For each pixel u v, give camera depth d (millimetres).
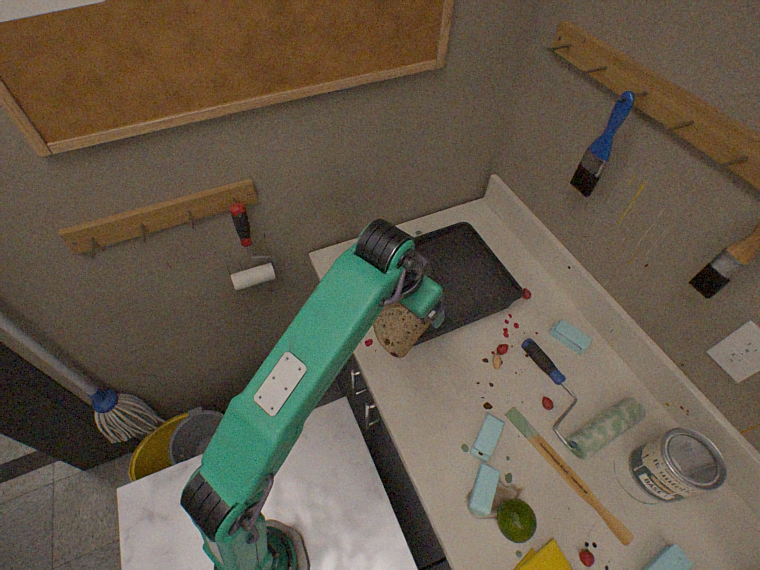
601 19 795
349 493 988
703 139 681
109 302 1045
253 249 1116
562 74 919
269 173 958
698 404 840
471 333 1039
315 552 916
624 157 844
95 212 853
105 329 1108
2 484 1640
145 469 1511
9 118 672
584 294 1044
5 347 1006
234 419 452
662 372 898
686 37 672
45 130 694
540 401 935
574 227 1032
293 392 440
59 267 913
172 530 939
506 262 1177
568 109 935
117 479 1654
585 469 848
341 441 1061
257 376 457
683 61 688
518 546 767
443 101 1008
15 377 1092
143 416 1362
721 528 786
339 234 1212
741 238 691
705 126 672
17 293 917
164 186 874
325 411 1107
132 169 818
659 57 720
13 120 658
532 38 964
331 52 794
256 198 973
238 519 453
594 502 808
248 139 874
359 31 786
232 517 447
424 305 547
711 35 640
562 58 906
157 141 798
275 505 971
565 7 859
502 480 835
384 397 939
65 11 593
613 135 783
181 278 1086
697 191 732
